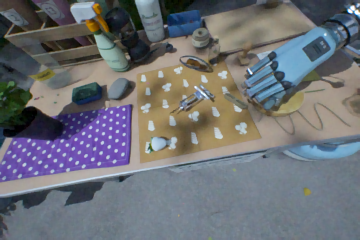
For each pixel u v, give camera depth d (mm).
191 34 612
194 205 908
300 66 260
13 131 395
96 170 390
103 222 930
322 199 850
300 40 269
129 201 966
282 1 613
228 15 621
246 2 1889
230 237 817
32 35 492
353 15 243
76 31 495
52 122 425
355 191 850
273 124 389
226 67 504
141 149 401
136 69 558
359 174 886
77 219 958
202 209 893
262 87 293
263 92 301
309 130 370
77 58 616
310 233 790
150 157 387
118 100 496
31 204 1041
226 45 535
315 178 900
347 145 735
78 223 946
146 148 401
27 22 488
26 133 372
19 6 455
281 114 377
